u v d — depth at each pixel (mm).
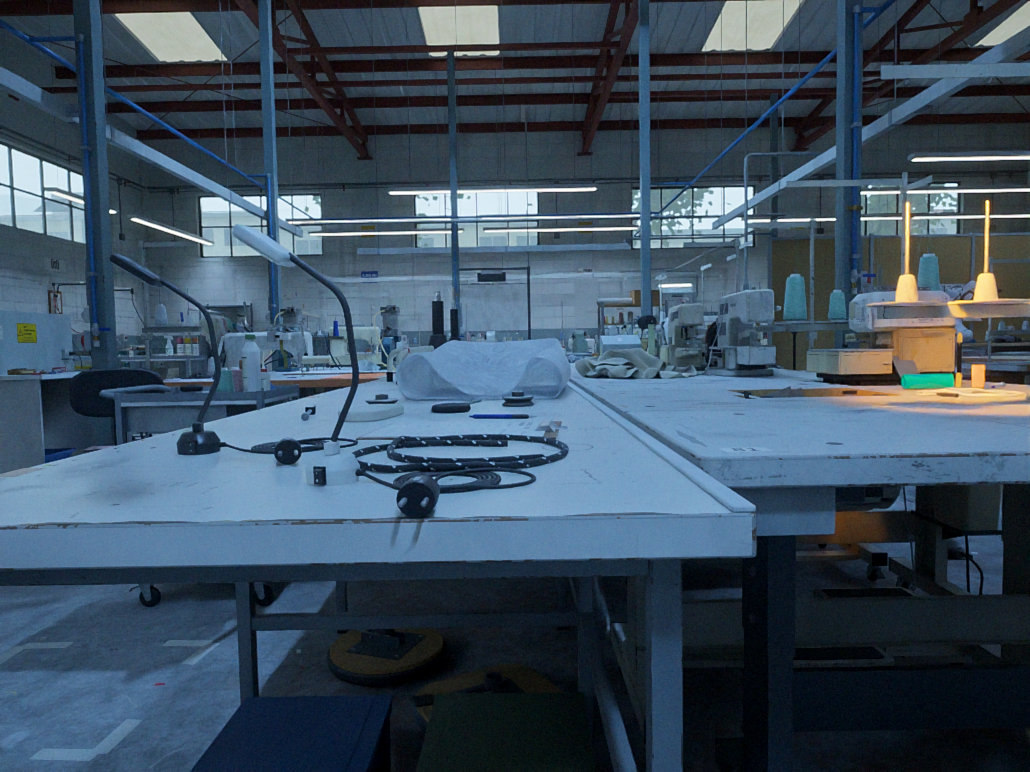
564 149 12066
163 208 12150
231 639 2222
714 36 9404
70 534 603
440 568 652
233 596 2610
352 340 763
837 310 2453
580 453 945
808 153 4434
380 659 1922
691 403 1543
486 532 601
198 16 8689
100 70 3234
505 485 721
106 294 3251
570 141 12058
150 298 12241
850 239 3095
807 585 2614
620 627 1954
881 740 1597
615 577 2744
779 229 12138
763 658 1137
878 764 1507
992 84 10804
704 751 1567
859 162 3074
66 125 10039
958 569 2761
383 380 3132
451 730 1295
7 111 8855
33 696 1874
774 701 1119
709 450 874
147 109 10916
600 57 9388
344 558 603
